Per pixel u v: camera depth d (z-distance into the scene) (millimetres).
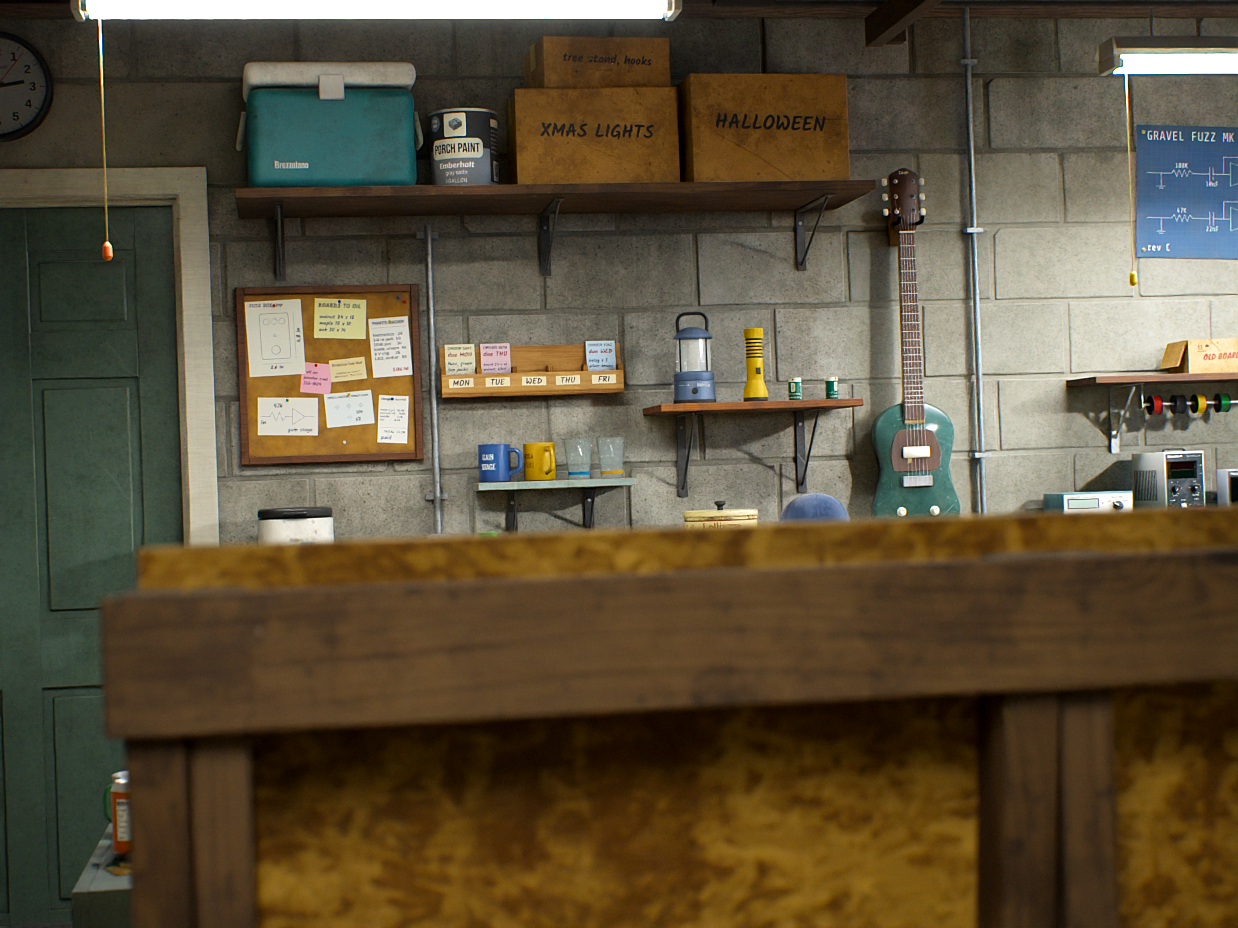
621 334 5379
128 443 5238
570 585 1328
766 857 1438
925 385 5498
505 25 5336
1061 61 5567
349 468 5262
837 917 1452
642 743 1413
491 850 1406
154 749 1301
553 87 5027
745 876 1438
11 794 5182
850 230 5477
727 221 5420
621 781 1415
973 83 5528
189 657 1291
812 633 1352
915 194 5435
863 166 5479
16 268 5198
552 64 5027
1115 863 1403
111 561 5228
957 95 5521
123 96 5187
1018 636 1374
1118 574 1385
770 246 5437
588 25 5369
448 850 1402
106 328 5239
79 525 5217
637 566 1397
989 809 1428
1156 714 1471
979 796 1449
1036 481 5543
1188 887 1492
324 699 1303
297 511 4927
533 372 5285
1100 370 5575
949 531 1428
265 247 5236
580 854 1417
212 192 5217
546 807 1409
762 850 1437
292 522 4926
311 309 5237
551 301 5346
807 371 5449
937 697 1443
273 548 1356
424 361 5294
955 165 5519
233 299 5222
